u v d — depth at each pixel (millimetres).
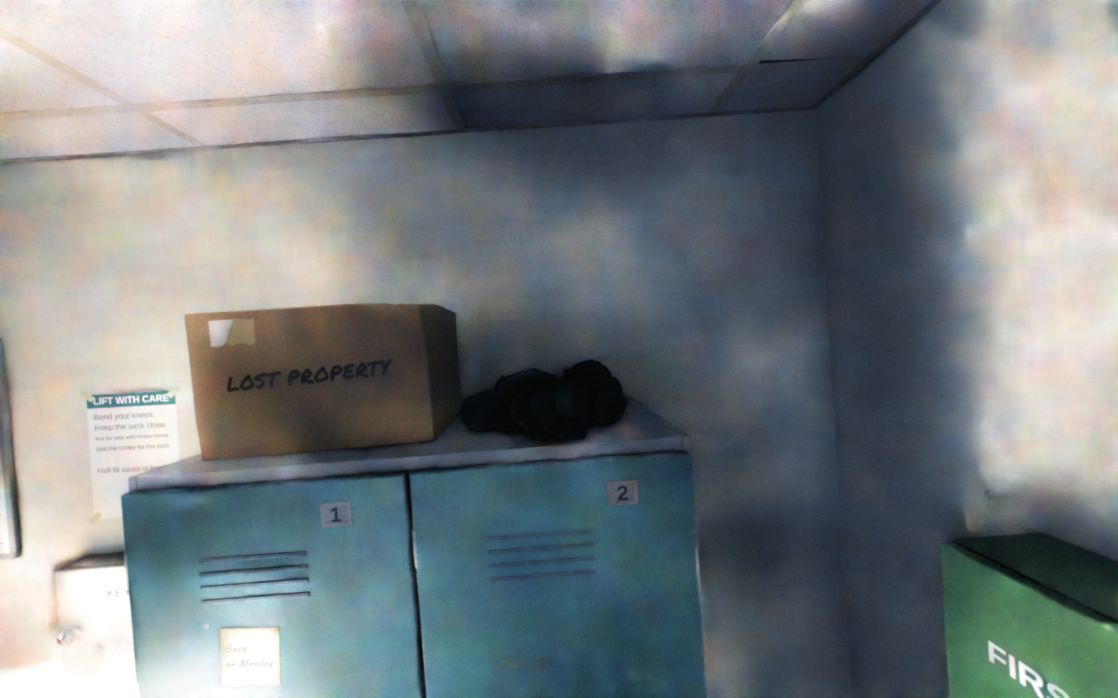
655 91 860
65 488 970
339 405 610
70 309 965
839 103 899
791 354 985
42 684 975
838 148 911
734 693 994
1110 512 506
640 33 691
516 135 971
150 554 526
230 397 602
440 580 530
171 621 527
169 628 527
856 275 886
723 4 641
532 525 531
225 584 526
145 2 565
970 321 656
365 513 528
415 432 620
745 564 990
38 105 762
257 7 586
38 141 882
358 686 531
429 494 529
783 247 981
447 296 974
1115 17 472
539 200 973
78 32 606
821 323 984
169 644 528
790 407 986
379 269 971
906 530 805
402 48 687
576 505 531
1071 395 536
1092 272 507
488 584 531
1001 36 586
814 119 978
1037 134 552
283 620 529
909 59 728
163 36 625
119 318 966
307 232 968
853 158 871
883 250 812
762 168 978
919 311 744
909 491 792
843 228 914
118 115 810
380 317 617
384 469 548
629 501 530
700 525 987
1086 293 514
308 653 530
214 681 529
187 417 971
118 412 968
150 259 965
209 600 525
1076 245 520
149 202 963
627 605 533
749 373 984
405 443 620
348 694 531
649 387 982
